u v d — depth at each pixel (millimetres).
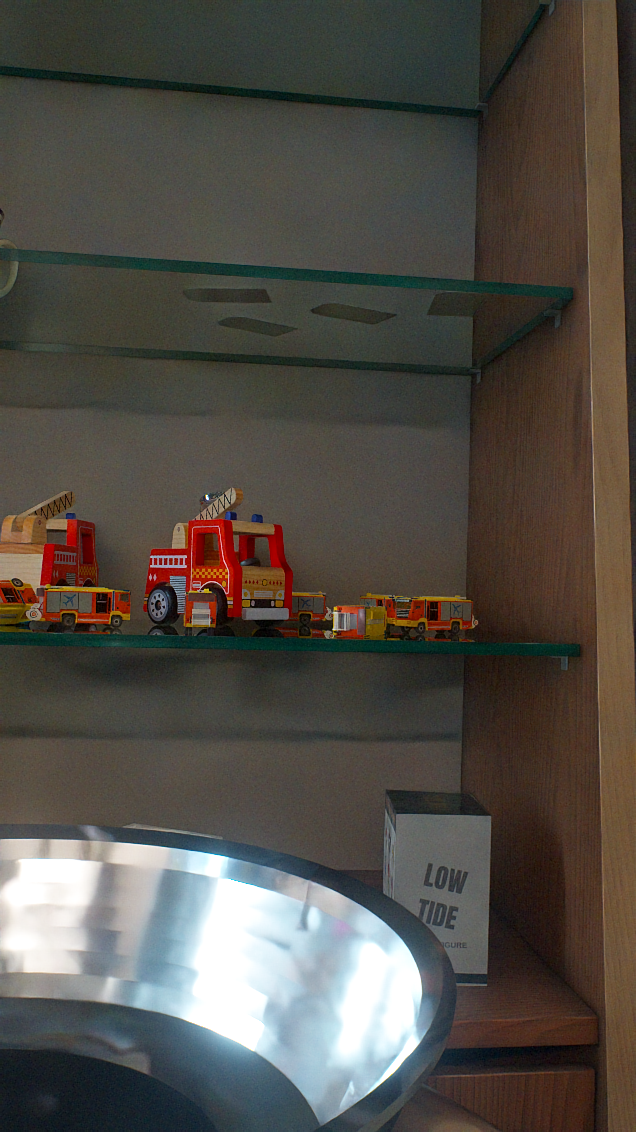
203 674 1307
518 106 1192
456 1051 1334
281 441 1323
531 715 1084
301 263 1329
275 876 174
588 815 924
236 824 1311
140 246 1302
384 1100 93
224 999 170
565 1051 962
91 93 1296
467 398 1356
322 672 1327
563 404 1018
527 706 1098
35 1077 167
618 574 928
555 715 1014
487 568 1260
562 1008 901
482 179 1335
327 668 1328
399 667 1341
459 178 1358
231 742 1311
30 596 1010
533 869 1064
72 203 1292
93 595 1001
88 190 1295
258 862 178
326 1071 145
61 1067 166
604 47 996
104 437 1294
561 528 1013
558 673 1009
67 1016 175
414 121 1351
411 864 947
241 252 1319
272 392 1323
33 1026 172
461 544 1353
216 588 1061
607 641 918
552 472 1043
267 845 1316
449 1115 165
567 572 993
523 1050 1078
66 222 1291
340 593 1332
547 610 1045
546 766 1035
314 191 1332
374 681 1336
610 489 937
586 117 983
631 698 914
